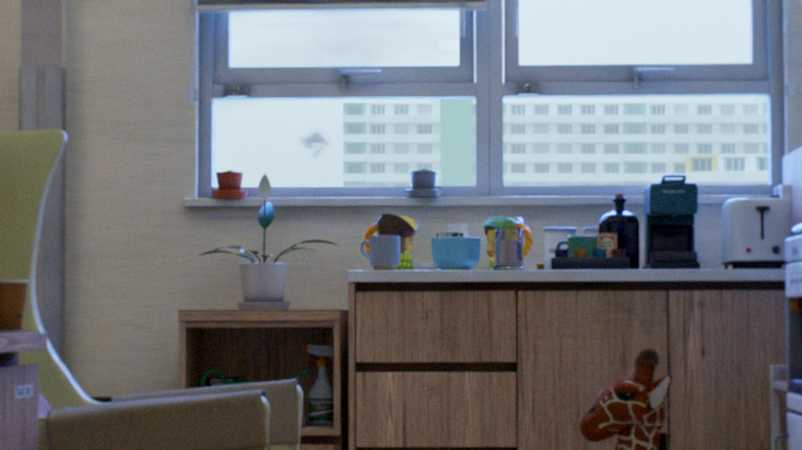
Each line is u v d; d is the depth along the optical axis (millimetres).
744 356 5154
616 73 5812
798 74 5719
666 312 5168
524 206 5736
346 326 5633
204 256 5770
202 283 5767
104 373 5767
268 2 5747
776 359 5150
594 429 3922
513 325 5184
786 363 5148
